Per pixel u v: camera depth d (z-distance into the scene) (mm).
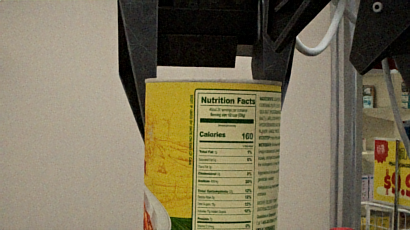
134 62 460
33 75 1133
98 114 1173
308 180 1310
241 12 502
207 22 507
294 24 347
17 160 1135
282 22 358
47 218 1157
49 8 1133
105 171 1184
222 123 399
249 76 1256
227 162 400
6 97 1122
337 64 1296
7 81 1120
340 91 1283
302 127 1298
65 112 1155
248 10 499
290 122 1289
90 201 1179
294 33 354
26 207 1145
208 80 397
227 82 397
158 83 412
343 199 1291
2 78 1117
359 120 1291
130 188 1200
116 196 1193
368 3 427
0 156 1125
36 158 1145
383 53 424
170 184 409
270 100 411
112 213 1193
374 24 424
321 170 1317
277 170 424
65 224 1168
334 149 1308
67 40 1147
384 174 1886
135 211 1206
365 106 5121
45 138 1147
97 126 1174
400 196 1824
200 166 401
